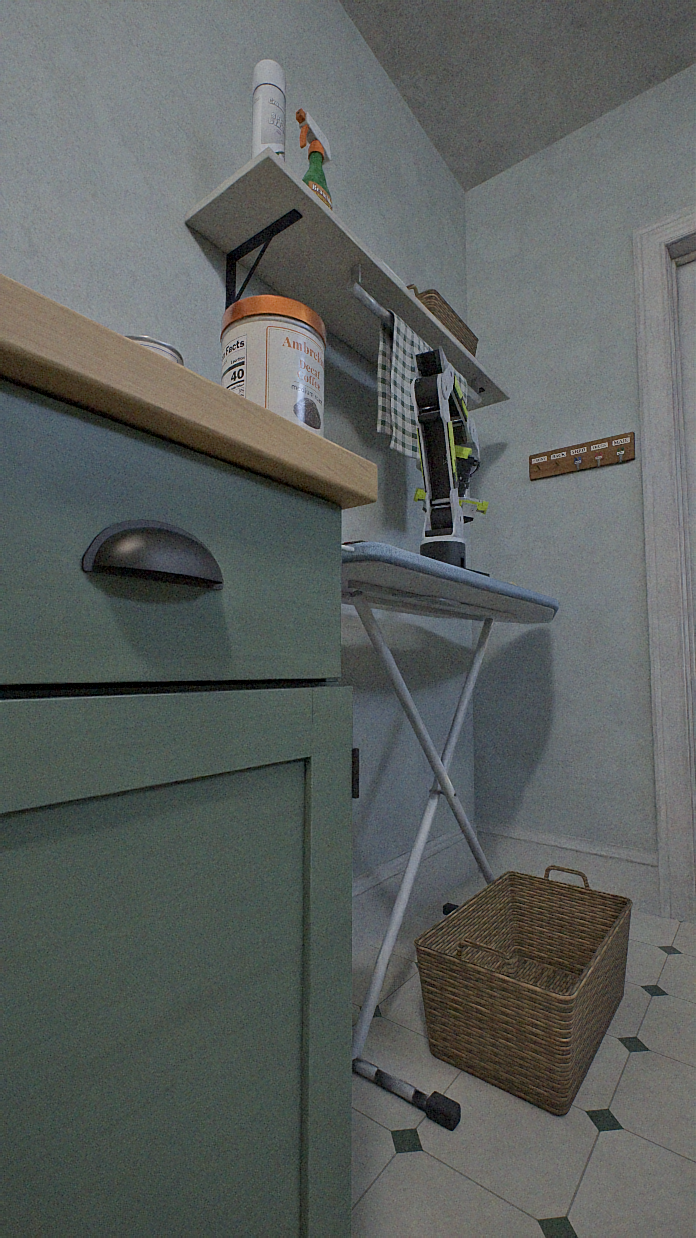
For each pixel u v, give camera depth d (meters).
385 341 1.343
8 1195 0.286
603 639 1.784
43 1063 0.302
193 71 1.146
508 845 1.911
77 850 0.322
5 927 0.291
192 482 0.390
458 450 1.326
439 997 1.019
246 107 1.263
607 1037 1.091
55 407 0.317
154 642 0.360
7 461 0.296
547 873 1.364
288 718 0.454
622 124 1.856
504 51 1.702
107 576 0.337
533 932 1.364
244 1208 0.404
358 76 1.636
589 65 1.741
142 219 1.033
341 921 0.494
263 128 1.034
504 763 1.955
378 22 1.627
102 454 0.338
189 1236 0.368
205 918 0.390
